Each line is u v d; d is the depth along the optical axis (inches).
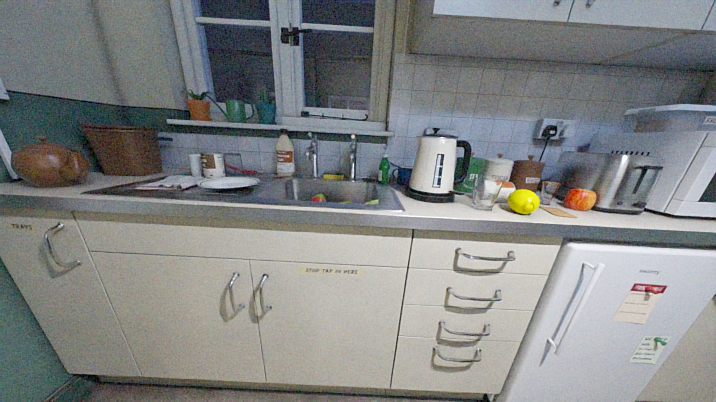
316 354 30.81
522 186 34.50
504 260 23.30
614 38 26.95
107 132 30.53
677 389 32.43
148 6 33.57
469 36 28.49
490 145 39.61
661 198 27.63
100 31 34.67
